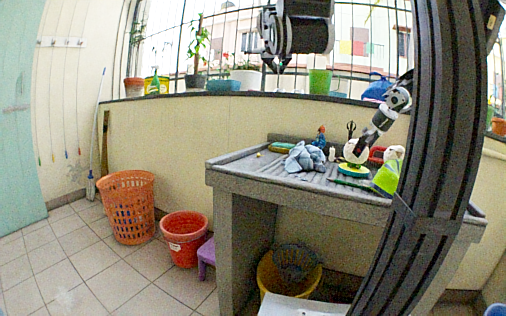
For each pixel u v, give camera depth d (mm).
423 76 142
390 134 732
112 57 1619
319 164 594
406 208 164
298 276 788
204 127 1100
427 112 140
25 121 871
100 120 1637
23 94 791
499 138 475
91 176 1607
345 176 587
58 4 801
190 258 1042
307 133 881
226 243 634
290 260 970
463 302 651
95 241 1100
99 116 1634
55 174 1319
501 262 505
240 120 1000
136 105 1322
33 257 722
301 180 526
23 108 825
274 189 483
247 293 860
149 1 1729
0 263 487
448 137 128
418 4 121
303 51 252
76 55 1236
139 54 1918
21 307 375
